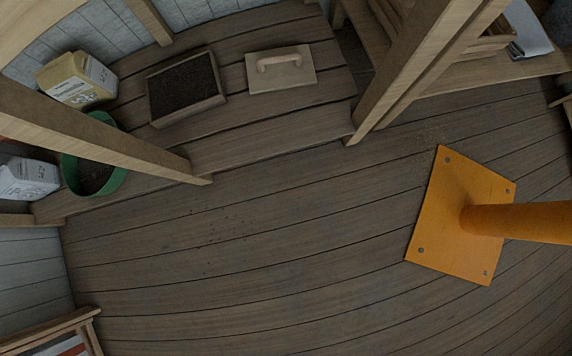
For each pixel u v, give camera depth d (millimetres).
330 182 829
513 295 697
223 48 727
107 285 838
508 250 730
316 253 801
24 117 180
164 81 674
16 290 561
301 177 839
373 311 756
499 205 577
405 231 786
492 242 733
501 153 786
